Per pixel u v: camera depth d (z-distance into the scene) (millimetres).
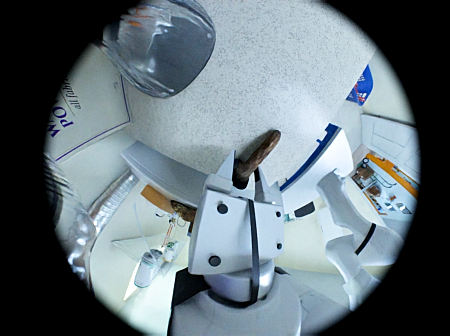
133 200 225
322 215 766
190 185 182
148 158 160
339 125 380
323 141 141
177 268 476
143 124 86
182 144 116
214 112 79
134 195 237
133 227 175
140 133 102
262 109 69
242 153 114
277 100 57
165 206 202
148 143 122
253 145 102
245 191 238
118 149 110
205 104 72
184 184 176
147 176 131
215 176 59
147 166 145
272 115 70
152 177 138
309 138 73
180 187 166
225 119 84
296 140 82
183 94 60
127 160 109
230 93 61
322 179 201
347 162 108
